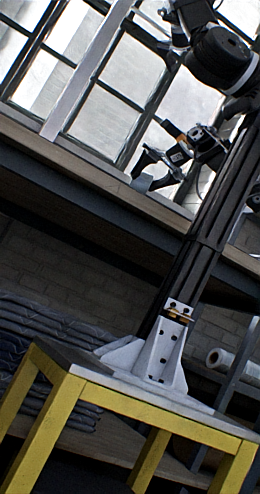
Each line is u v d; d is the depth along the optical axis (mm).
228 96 2650
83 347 1557
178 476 1526
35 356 1023
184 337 1007
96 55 2100
